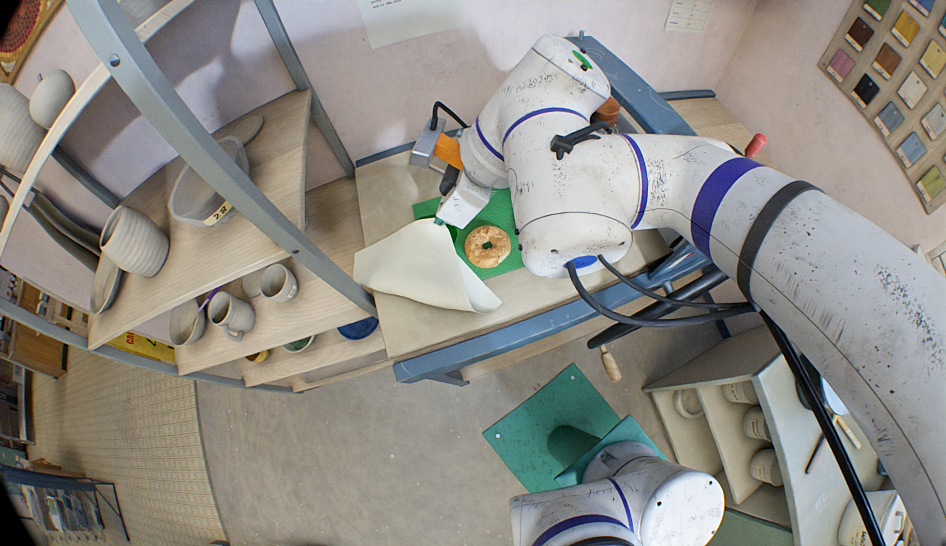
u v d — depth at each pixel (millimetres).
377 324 870
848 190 520
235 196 233
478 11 512
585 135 242
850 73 360
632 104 476
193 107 410
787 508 450
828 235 105
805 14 404
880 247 74
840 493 326
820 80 479
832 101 470
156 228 316
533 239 237
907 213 316
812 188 130
